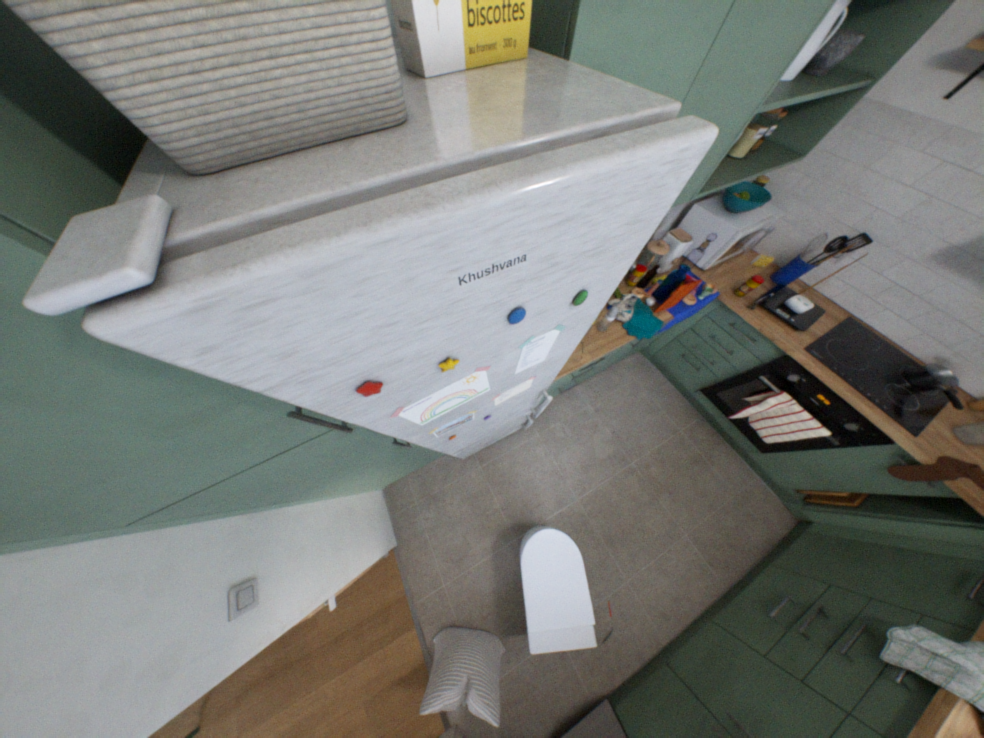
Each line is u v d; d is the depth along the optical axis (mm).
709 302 1406
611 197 226
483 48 297
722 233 1261
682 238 1239
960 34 750
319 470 720
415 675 1286
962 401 1022
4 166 139
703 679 1033
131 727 382
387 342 248
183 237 150
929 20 647
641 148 201
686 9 365
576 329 506
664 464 1765
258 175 181
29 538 347
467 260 208
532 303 325
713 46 433
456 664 1101
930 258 991
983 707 586
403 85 280
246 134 177
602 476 1737
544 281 294
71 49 120
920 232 986
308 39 156
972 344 981
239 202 163
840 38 689
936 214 936
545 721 1197
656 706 1034
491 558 1527
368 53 174
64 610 377
